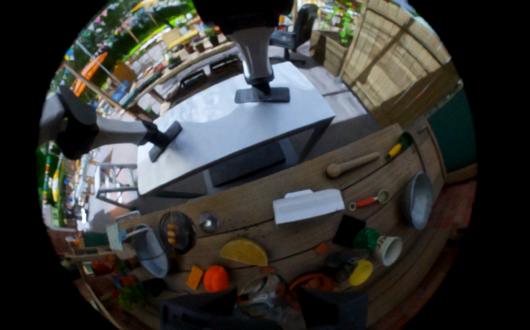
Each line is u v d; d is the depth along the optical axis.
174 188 1.341
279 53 1.765
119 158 1.749
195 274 0.292
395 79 0.558
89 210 1.724
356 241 0.229
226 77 1.358
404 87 0.502
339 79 1.344
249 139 0.375
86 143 0.094
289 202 0.237
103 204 1.567
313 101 0.382
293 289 0.252
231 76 1.349
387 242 0.191
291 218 0.219
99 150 2.214
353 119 1.251
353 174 0.326
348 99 1.333
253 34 0.105
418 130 0.333
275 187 0.353
